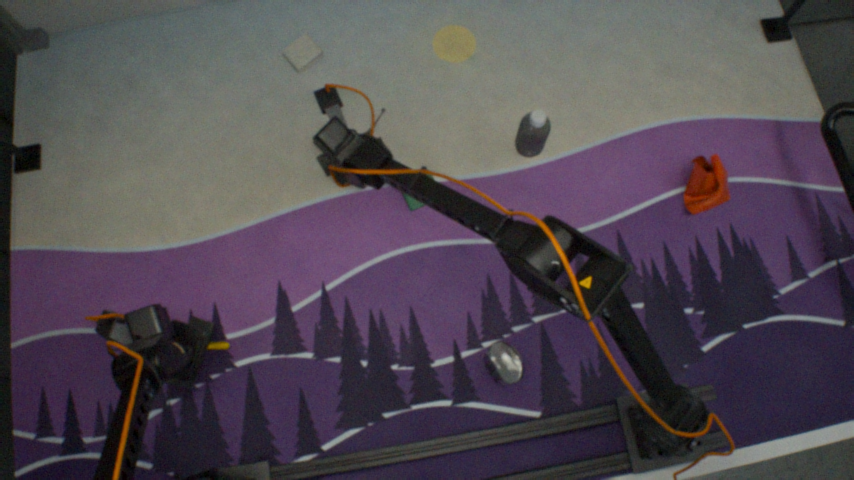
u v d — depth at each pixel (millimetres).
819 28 2388
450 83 1402
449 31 1440
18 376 1234
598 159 1348
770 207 1313
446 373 1229
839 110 1231
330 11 1459
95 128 1386
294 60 1409
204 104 1397
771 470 1939
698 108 1379
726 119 1371
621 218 1311
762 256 1284
